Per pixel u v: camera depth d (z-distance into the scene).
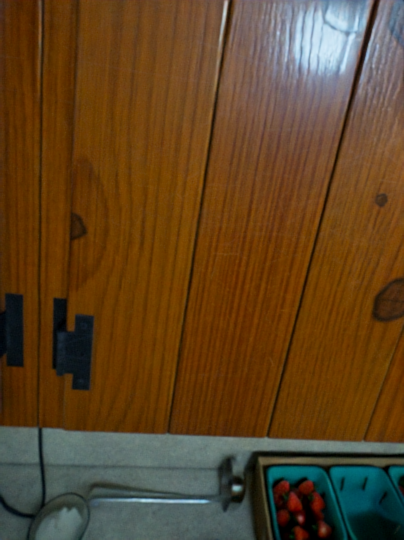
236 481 0.628
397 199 0.249
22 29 0.207
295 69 0.214
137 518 0.608
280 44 0.209
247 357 0.275
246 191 0.234
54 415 0.293
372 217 0.251
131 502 0.631
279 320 0.268
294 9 0.204
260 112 0.220
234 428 0.295
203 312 0.258
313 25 0.208
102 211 0.227
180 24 0.200
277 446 0.720
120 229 0.232
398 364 0.295
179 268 0.245
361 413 0.307
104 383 0.267
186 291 0.252
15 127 0.223
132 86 0.207
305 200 0.241
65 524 0.558
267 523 0.569
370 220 0.251
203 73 0.209
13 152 0.227
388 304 0.275
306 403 0.296
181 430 0.289
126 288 0.245
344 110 0.225
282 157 0.230
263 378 0.283
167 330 0.259
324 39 0.211
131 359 0.263
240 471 0.647
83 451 0.666
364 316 0.276
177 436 0.681
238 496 0.619
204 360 0.271
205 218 0.236
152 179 0.224
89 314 0.248
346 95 0.223
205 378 0.276
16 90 0.217
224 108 0.216
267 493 0.686
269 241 0.247
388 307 0.276
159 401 0.278
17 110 0.220
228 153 0.225
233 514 0.642
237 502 0.618
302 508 0.669
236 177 0.230
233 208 0.237
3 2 0.202
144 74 0.205
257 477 0.662
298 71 0.215
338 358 0.285
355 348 0.284
